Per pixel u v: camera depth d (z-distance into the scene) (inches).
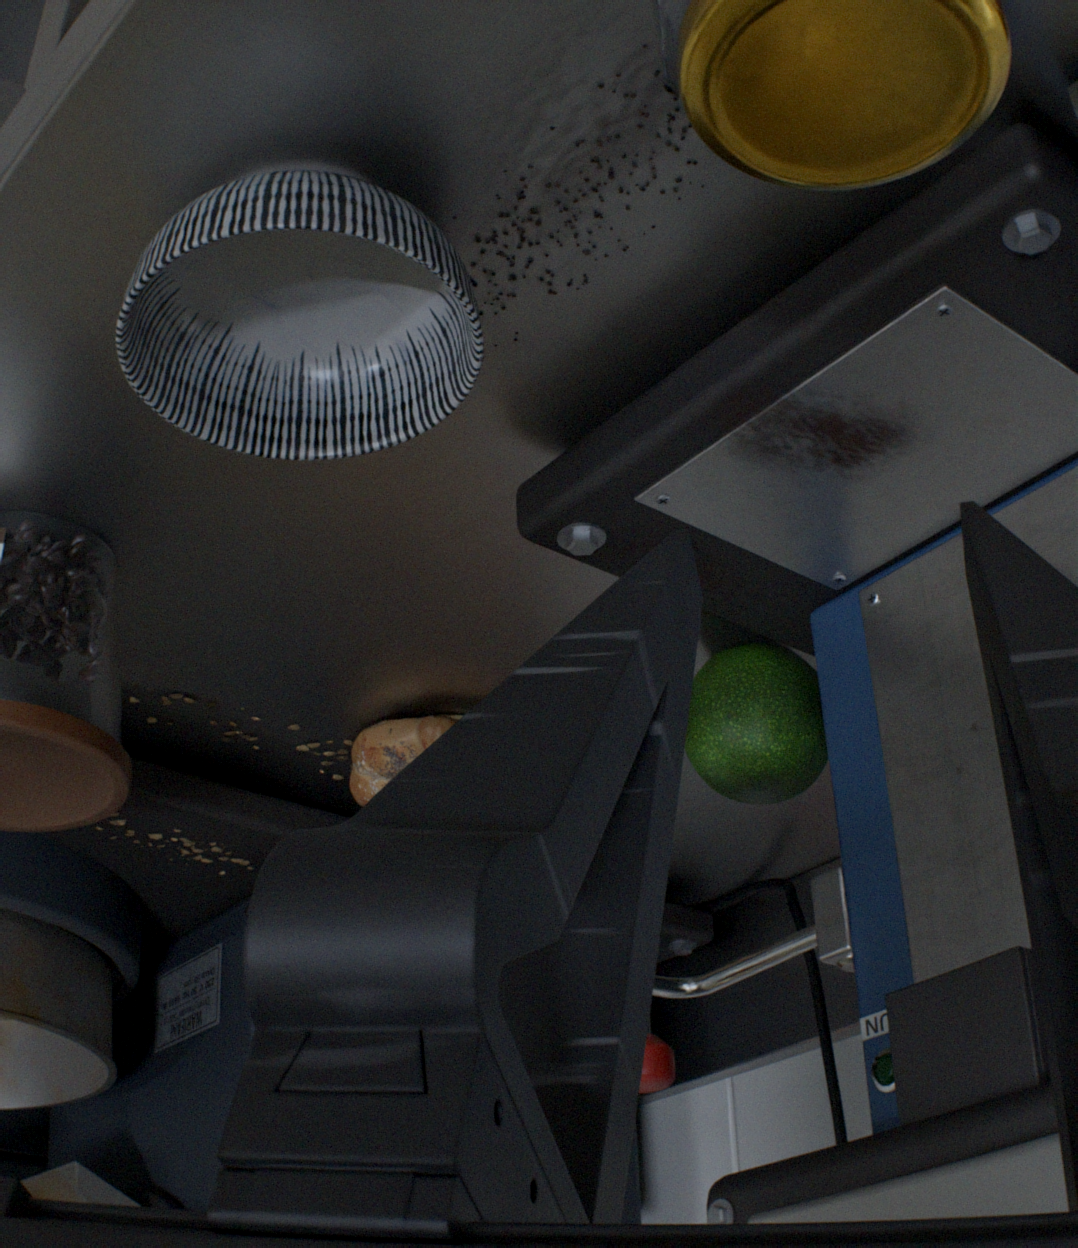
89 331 20.58
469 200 18.92
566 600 26.88
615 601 6.84
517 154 18.31
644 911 6.60
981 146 18.33
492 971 5.02
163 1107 34.64
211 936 35.01
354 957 4.98
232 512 24.30
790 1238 4.35
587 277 20.18
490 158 18.35
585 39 16.87
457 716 30.16
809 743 25.86
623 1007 6.32
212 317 19.85
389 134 17.95
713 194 18.97
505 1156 5.05
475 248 19.64
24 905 30.74
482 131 17.98
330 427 20.37
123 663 28.12
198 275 19.31
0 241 19.02
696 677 26.94
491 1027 5.00
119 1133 36.00
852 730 23.27
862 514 22.33
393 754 29.83
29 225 18.82
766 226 19.47
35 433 22.37
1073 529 20.99
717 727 25.87
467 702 29.84
